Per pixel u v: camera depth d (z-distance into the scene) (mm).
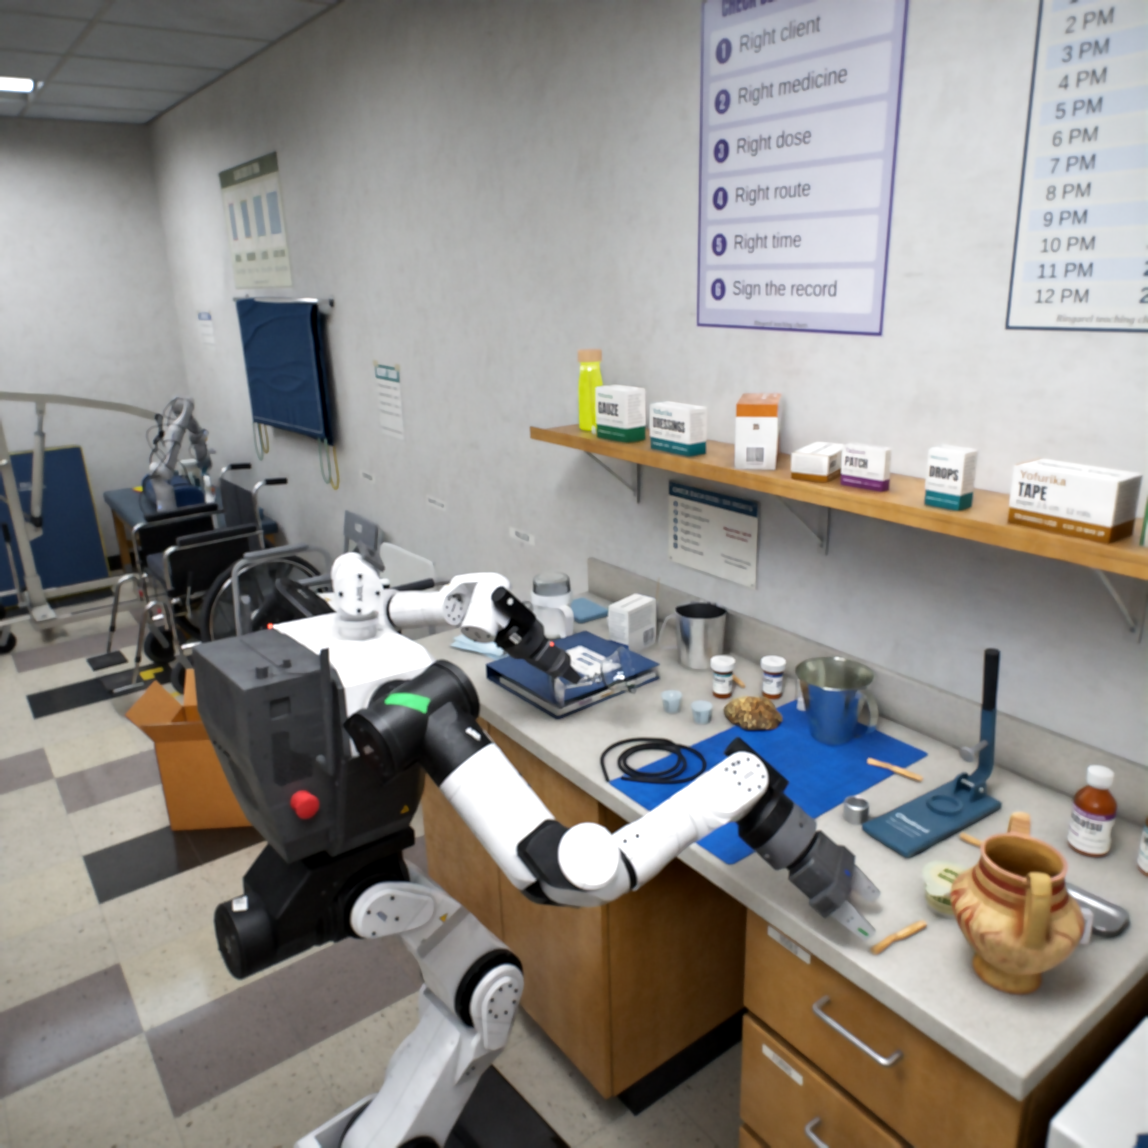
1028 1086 1036
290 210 3861
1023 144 1403
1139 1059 1105
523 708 1920
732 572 2123
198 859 2926
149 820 3146
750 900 1351
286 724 1188
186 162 4908
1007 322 1481
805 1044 1351
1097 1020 1132
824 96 1666
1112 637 1453
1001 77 1409
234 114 4161
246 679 1171
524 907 2040
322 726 1224
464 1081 1631
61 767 3510
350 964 2459
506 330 2699
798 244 1782
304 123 3556
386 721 1105
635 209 2139
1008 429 1519
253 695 1148
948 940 1231
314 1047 2199
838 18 1610
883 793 1574
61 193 5237
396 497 3601
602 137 2179
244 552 4053
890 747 1717
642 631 2171
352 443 3852
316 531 4465
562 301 2445
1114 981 1153
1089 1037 1142
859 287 1692
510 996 1595
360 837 1311
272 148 3877
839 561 1868
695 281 2031
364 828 1303
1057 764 1553
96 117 5112
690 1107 2010
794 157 1747
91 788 3357
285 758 1209
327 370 3905
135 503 5298
